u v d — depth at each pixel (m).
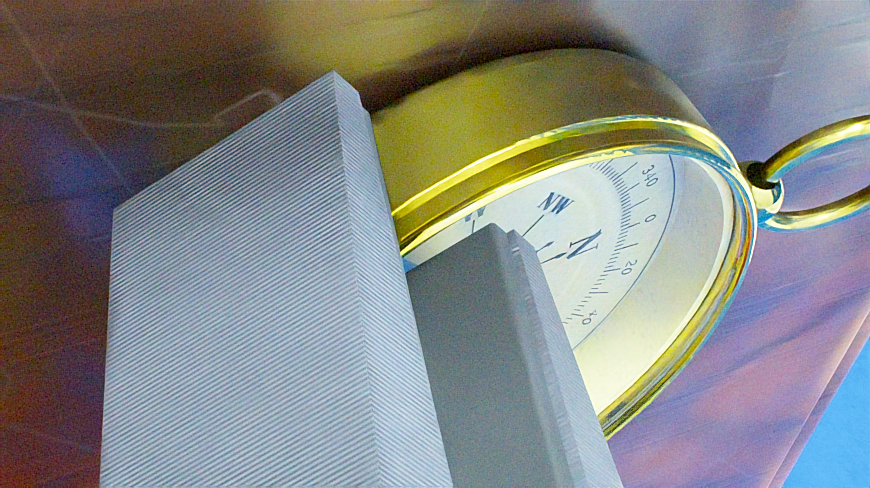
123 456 0.121
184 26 0.133
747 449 0.230
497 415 0.137
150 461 0.120
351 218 0.122
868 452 0.635
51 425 0.158
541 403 0.136
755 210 0.164
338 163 0.126
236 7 0.134
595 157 0.147
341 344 0.115
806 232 0.198
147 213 0.135
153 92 0.136
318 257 0.122
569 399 0.138
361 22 0.142
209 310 0.125
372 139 0.134
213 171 0.134
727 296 0.173
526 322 0.141
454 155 0.145
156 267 0.131
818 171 0.191
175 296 0.128
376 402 0.112
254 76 0.140
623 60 0.156
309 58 0.142
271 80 0.142
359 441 0.110
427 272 0.147
